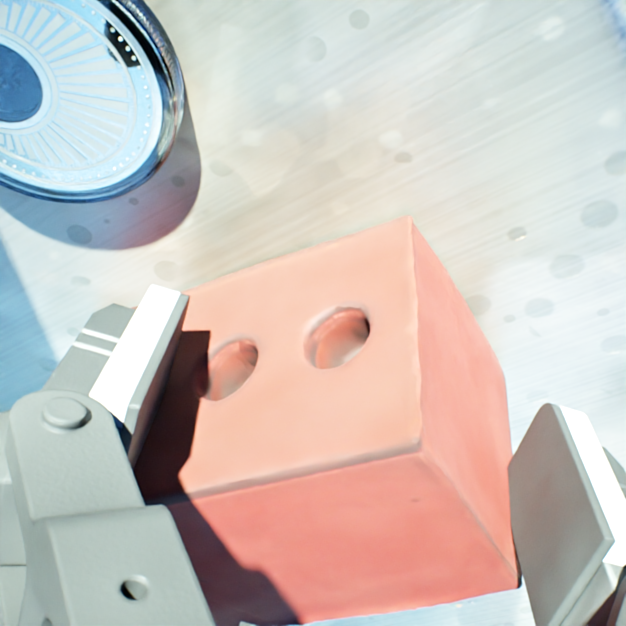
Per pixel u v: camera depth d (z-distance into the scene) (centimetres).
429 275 14.1
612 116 12.7
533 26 11.7
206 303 15.4
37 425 9.1
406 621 27.1
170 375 14.4
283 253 15.3
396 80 12.5
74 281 16.2
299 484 11.7
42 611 7.3
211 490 12.1
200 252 15.4
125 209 14.7
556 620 11.6
